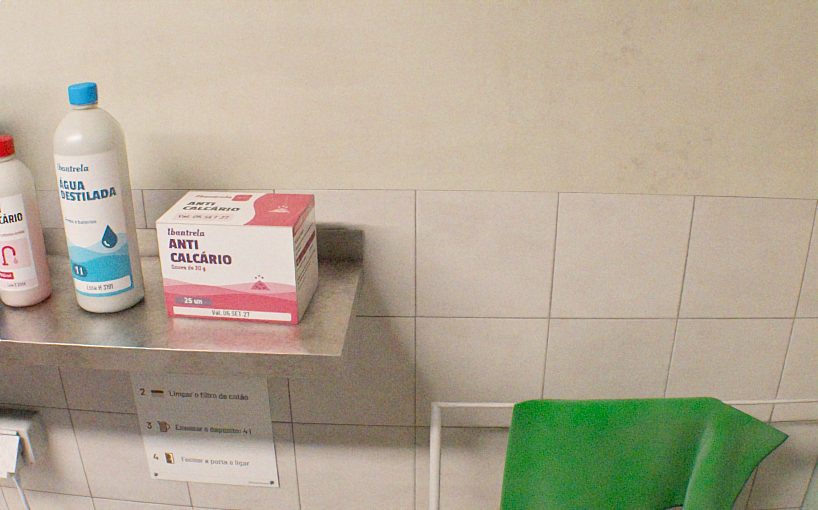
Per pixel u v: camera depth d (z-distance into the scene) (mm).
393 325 1079
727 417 985
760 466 1155
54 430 1181
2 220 851
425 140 977
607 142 968
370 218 1020
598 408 992
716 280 1035
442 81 947
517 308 1061
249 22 927
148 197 1021
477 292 1055
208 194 927
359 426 1146
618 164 978
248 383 1123
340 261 1031
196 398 1138
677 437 1003
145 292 943
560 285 1046
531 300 1056
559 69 935
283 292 858
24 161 1006
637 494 1041
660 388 1103
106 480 1216
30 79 962
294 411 1141
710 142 961
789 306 1045
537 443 1016
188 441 1170
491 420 1133
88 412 1163
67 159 812
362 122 971
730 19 899
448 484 1183
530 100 952
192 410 1147
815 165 964
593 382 1103
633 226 1009
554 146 973
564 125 962
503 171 988
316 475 1186
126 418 1163
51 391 1152
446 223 1019
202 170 1003
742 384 1097
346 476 1184
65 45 943
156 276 987
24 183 858
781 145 956
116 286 877
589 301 1054
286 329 860
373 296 1063
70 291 944
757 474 1161
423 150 982
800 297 1039
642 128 958
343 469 1179
